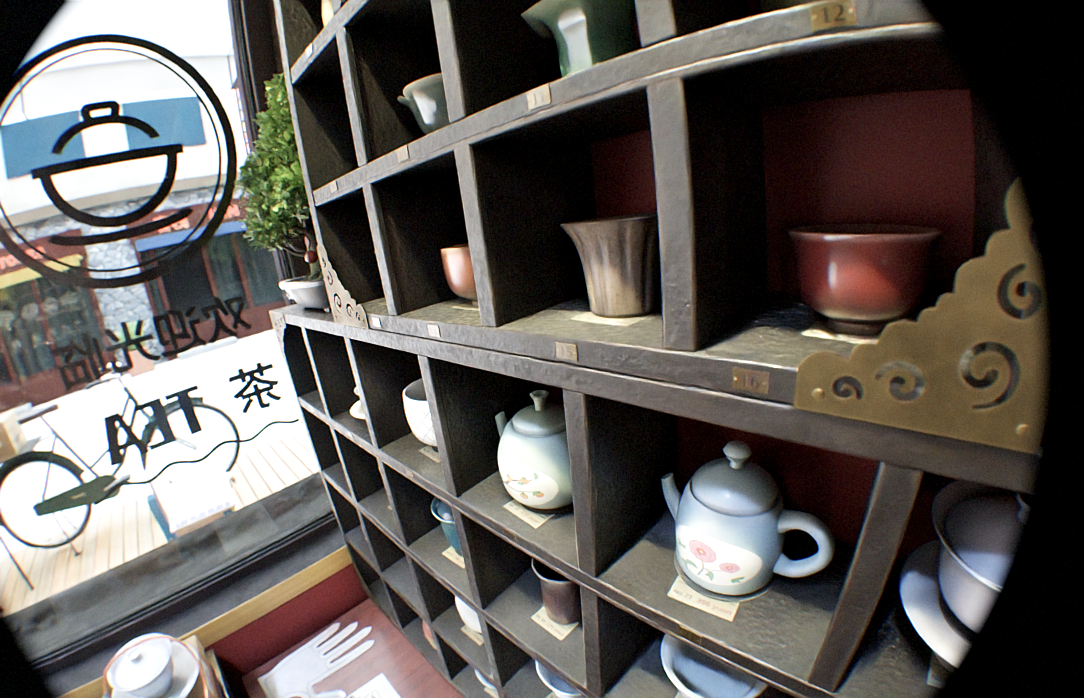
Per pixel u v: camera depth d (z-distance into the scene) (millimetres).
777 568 218
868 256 134
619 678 320
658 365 181
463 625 553
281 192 442
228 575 714
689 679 296
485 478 391
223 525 918
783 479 266
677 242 159
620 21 186
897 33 83
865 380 121
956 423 101
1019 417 86
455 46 207
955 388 100
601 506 253
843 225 178
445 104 262
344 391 592
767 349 159
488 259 243
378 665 670
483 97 226
